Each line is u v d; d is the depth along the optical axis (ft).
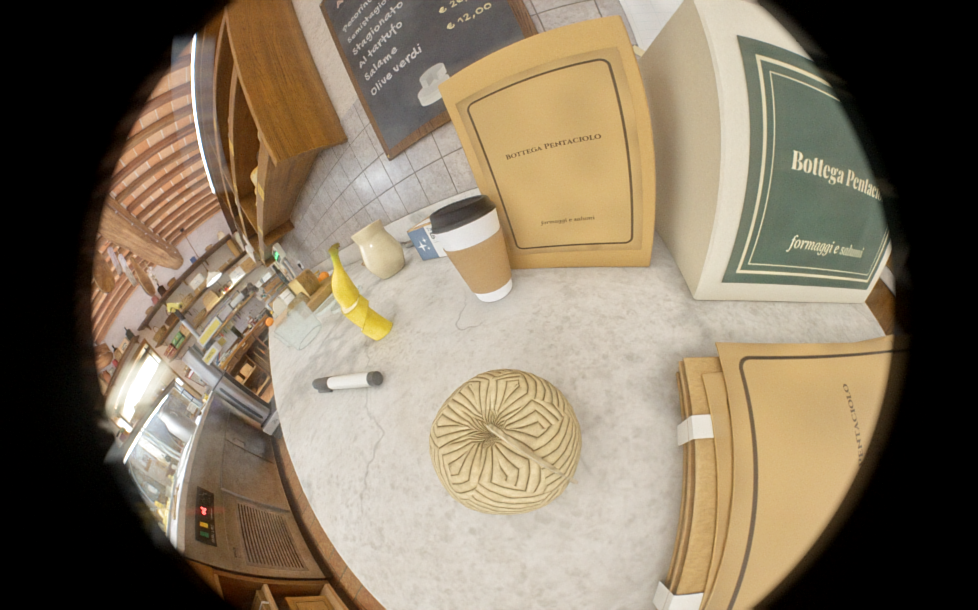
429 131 1.138
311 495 0.300
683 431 0.216
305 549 1.092
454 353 0.594
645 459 0.232
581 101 0.329
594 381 0.386
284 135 0.823
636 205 0.459
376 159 1.470
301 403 0.636
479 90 0.388
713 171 0.221
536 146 0.464
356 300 0.730
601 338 0.458
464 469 0.180
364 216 2.094
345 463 0.382
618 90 0.270
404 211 1.838
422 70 0.785
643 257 0.556
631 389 0.338
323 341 1.028
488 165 0.558
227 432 1.929
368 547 0.199
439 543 0.212
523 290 0.715
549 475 0.165
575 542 0.171
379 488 0.318
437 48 0.653
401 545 0.209
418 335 0.725
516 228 0.692
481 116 0.445
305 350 1.049
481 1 0.369
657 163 0.519
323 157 1.587
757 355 0.183
